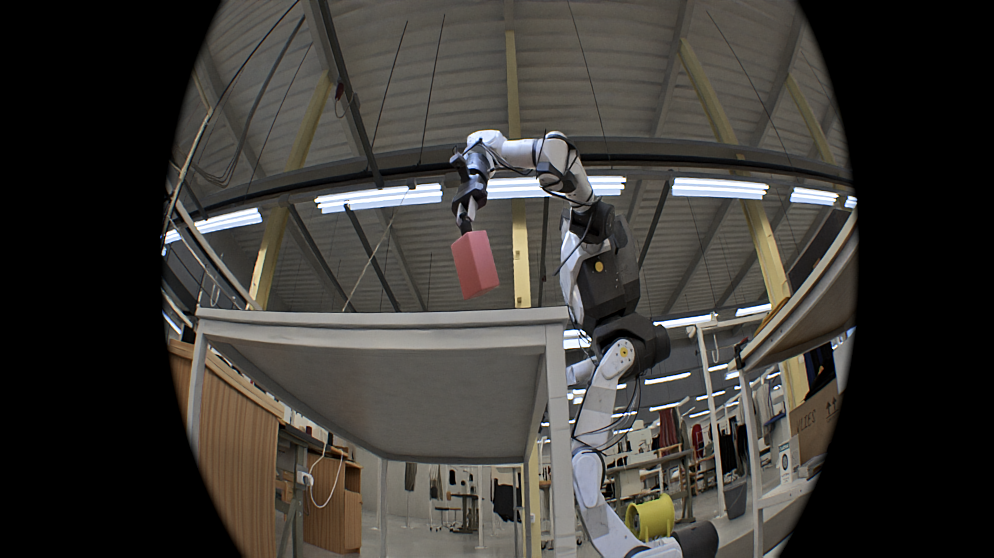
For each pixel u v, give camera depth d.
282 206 3.674
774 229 10.287
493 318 0.565
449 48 6.314
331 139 7.610
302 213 9.422
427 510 14.922
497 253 11.398
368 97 7.003
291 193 4.145
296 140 4.997
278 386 0.885
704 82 5.016
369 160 3.274
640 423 4.218
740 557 1.258
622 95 7.212
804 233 11.180
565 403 0.516
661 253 11.792
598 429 1.083
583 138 4.303
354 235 10.379
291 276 11.965
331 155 8.063
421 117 7.528
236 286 2.929
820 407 1.002
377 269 4.535
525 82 6.979
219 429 0.888
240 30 4.947
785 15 4.896
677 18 5.683
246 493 0.970
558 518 0.444
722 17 5.471
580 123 7.777
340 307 12.906
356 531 2.797
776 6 4.863
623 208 10.024
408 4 5.543
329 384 0.834
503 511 5.027
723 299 14.390
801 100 5.323
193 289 7.465
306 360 0.705
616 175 3.430
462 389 0.831
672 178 3.506
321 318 0.565
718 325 4.109
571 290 1.359
